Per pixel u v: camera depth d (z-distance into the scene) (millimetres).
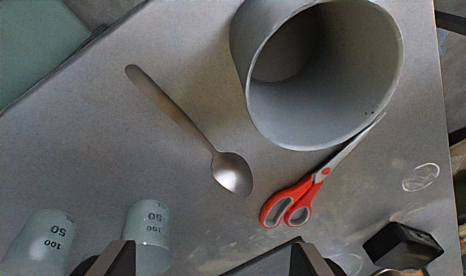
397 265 459
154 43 223
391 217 436
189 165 304
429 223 467
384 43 157
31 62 628
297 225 385
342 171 353
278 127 189
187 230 368
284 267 446
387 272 535
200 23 220
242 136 293
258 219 381
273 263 433
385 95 166
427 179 394
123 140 271
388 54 158
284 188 353
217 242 395
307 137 186
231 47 211
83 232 336
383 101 167
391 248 423
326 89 215
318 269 80
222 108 269
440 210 449
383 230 443
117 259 79
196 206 344
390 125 320
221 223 372
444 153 367
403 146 345
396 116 314
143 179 304
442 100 312
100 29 909
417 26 254
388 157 352
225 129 284
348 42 196
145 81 239
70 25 872
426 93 302
